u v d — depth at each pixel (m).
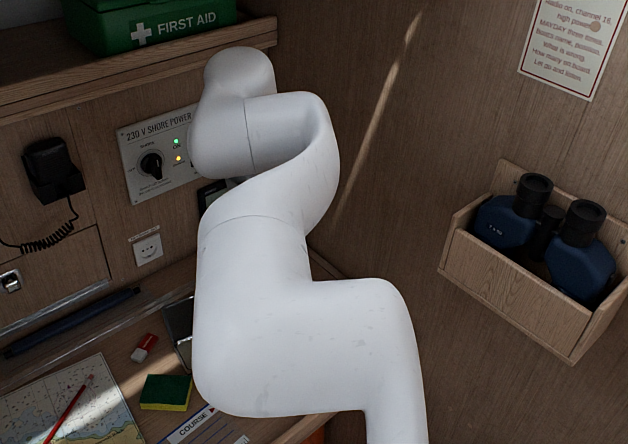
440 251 0.978
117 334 1.082
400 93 0.895
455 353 1.064
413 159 0.934
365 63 0.926
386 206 1.038
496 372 0.999
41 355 1.030
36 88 0.806
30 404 0.953
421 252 1.017
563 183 0.743
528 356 0.923
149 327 1.100
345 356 0.325
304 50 1.029
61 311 1.090
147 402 0.951
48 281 1.031
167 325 1.050
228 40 0.994
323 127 0.488
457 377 1.091
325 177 0.468
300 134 0.521
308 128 0.515
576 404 0.888
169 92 1.001
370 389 0.334
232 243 0.378
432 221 0.962
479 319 0.975
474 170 0.847
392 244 1.071
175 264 1.235
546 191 0.700
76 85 0.846
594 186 0.712
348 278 1.239
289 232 0.401
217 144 0.516
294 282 0.358
